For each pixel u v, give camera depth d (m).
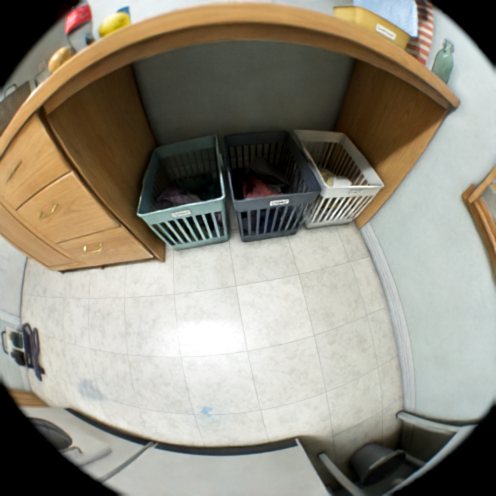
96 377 0.500
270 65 0.610
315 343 0.693
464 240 0.328
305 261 0.885
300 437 0.446
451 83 0.164
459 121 0.223
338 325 0.729
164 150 0.796
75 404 0.328
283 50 0.536
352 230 0.981
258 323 0.739
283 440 0.442
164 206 0.700
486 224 0.210
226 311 0.761
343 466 0.273
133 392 0.513
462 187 0.307
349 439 0.397
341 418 0.483
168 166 1.049
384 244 0.796
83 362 0.522
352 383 0.579
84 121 0.270
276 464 0.257
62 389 0.347
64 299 0.682
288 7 0.105
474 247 0.281
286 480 0.156
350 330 0.714
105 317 0.686
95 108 0.301
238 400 0.560
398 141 0.543
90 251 0.534
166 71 0.530
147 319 0.714
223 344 0.689
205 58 0.527
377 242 0.846
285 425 0.490
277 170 0.884
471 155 0.230
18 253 0.623
